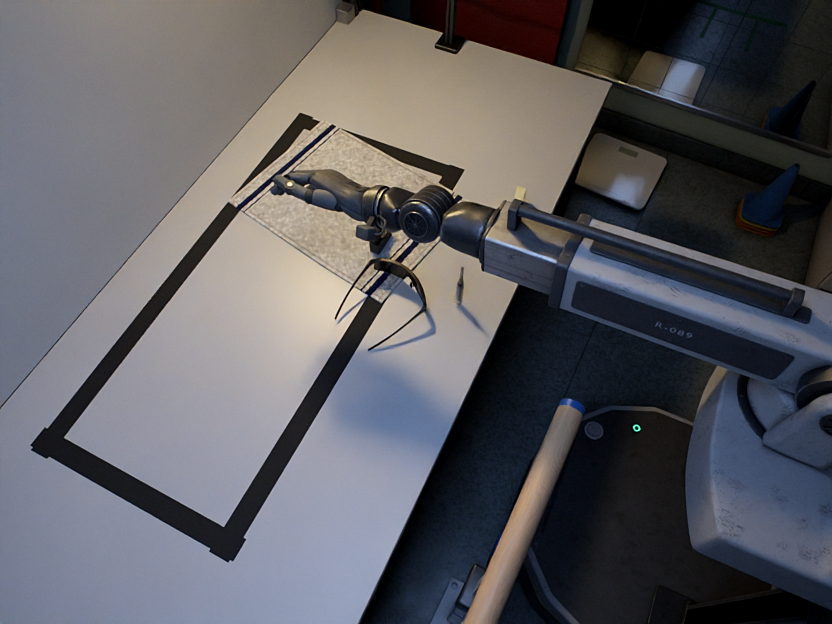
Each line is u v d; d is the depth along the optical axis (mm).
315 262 1206
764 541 709
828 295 679
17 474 996
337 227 1244
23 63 853
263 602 898
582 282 738
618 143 2347
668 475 1473
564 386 1865
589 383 1870
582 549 1389
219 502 972
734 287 693
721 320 676
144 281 1186
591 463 1490
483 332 1124
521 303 2015
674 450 1504
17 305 1006
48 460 1007
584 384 1868
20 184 924
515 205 753
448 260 1206
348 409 1050
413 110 1421
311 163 1333
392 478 990
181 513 963
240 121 1380
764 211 2094
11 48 829
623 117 2333
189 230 1248
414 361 1095
